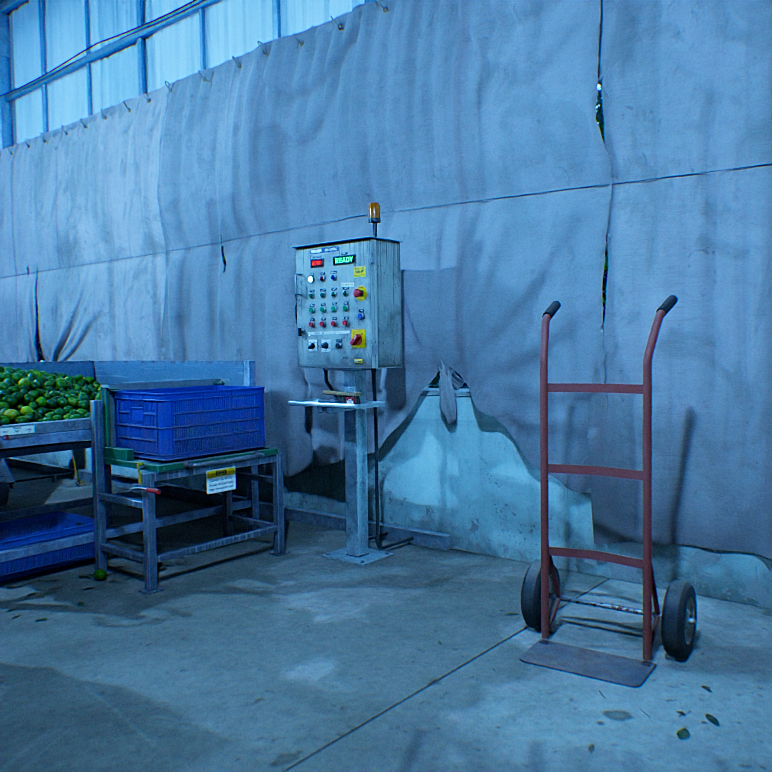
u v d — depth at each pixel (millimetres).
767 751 1934
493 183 3589
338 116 4147
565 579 3381
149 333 5433
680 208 3060
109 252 5807
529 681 2358
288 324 4445
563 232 3324
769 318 2847
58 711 2205
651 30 3095
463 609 3013
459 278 3679
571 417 3350
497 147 3527
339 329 3614
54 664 2539
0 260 6933
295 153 4397
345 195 4175
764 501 2931
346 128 4100
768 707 2168
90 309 5912
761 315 2869
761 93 2824
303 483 4610
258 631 2810
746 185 2899
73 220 6064
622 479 3251
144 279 5448
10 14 6969
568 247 3326
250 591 3276
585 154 3267
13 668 2511
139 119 5485
